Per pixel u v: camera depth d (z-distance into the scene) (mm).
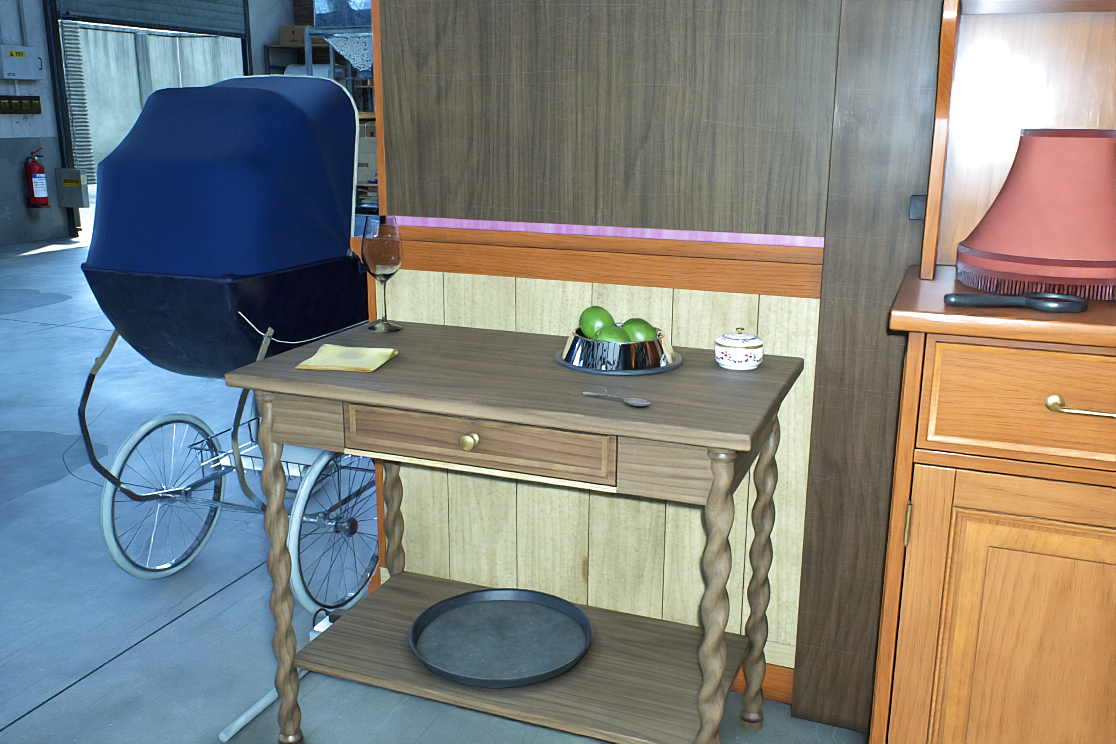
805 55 1790
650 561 2117
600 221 1997
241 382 1714
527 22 1959
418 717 2025
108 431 3787
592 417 1493
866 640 1941
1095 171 1448
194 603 2482
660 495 1524
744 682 2102
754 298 1911
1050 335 1302
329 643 1934
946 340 1373
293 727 1909
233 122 2143
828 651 1974
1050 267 1433
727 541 1516
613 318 2023
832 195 1777
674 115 1897
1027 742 1460
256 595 2525
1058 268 1429
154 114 2232
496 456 1611
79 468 3399
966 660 1469
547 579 2218
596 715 1711
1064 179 1454
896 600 1481
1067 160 1453
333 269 2353
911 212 1717
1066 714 1431
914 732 1517
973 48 1665
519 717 1725
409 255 2158
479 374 1722
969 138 1698
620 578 2152
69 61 15209
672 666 1863
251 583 2588
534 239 2057
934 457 1415
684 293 1958
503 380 1685
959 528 1430
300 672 2149
